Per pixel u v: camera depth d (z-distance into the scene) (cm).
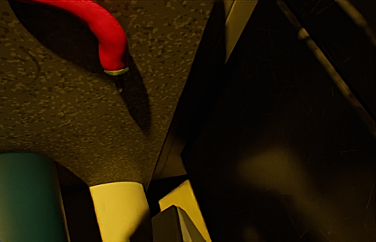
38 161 26.4
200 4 17.1
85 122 24.9
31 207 23.7
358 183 18.3
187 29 18.6
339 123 18.7
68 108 22.5
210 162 38.4
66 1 13.6
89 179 36.7
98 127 26.2
